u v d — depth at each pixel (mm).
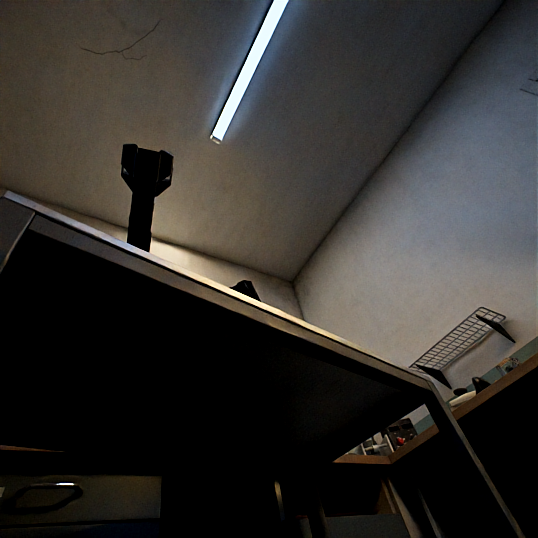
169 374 624
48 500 727
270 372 681
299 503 1336
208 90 2110
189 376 639
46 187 2294
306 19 1975
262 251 2983
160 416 707
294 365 682
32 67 1876
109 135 2165
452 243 1926
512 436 1311
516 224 1659
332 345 635
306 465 992
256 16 1921
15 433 608
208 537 1260
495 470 1434
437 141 2234
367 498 1269
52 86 1947
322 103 2289
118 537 741
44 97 1973
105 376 593
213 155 2371
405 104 2400
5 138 2067
